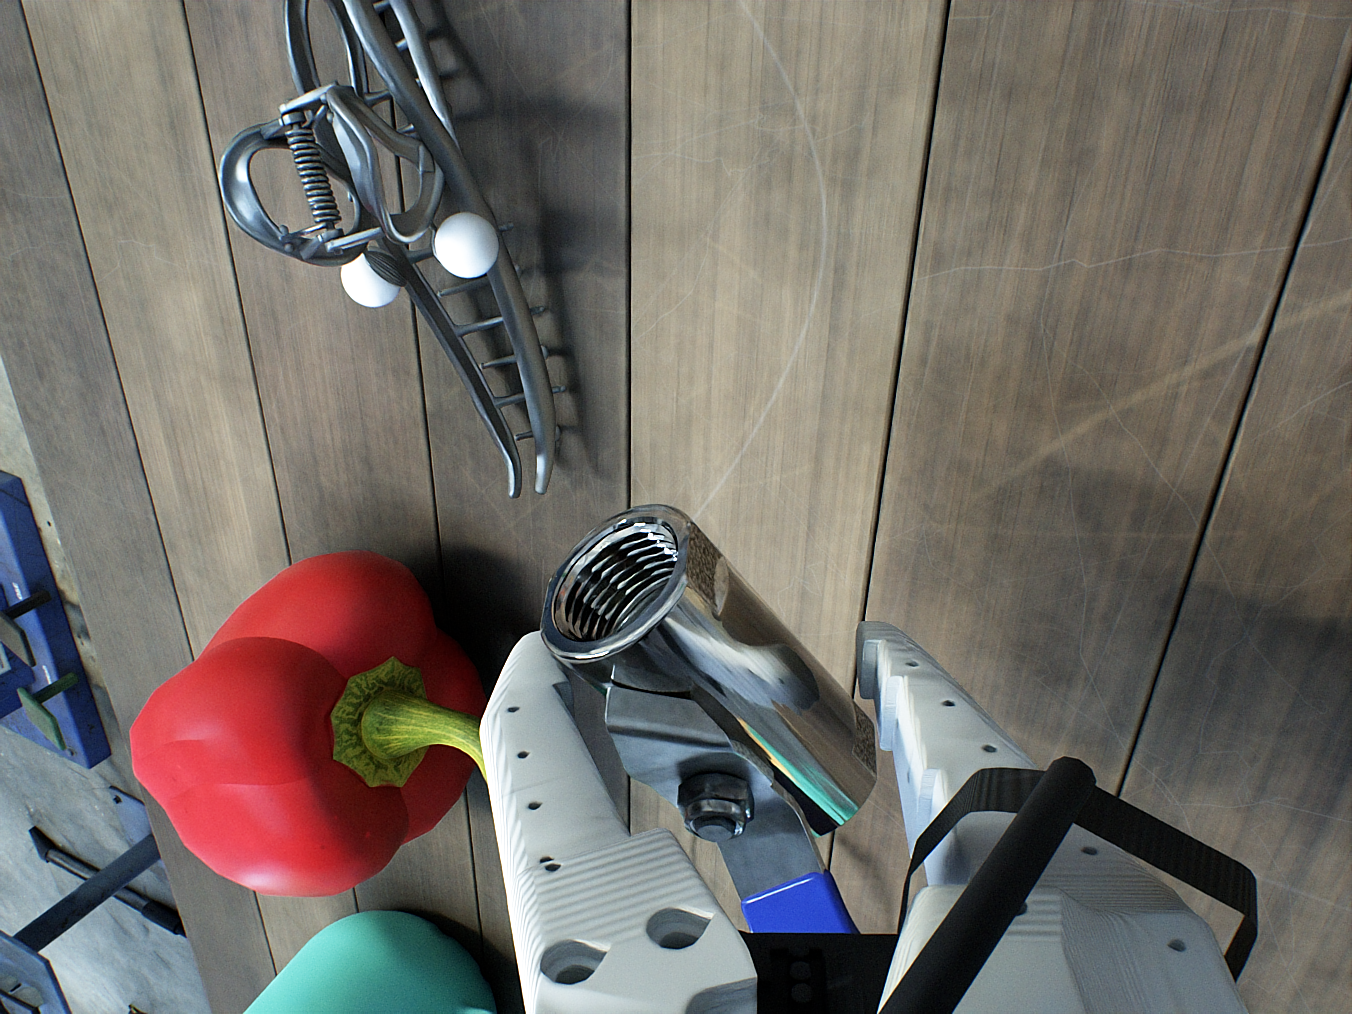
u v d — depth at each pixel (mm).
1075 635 207
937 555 213
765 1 180
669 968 97
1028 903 103
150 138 264
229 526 323
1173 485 185
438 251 207
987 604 213
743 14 183
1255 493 179
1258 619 189
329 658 251
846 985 103
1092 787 108
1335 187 155
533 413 232
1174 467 183
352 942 352
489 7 205
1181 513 186
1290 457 174
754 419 219
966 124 174
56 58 267
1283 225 160
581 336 230
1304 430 171
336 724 248
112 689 407
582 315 227
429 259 240
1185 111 159
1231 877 111
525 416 247
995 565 208
